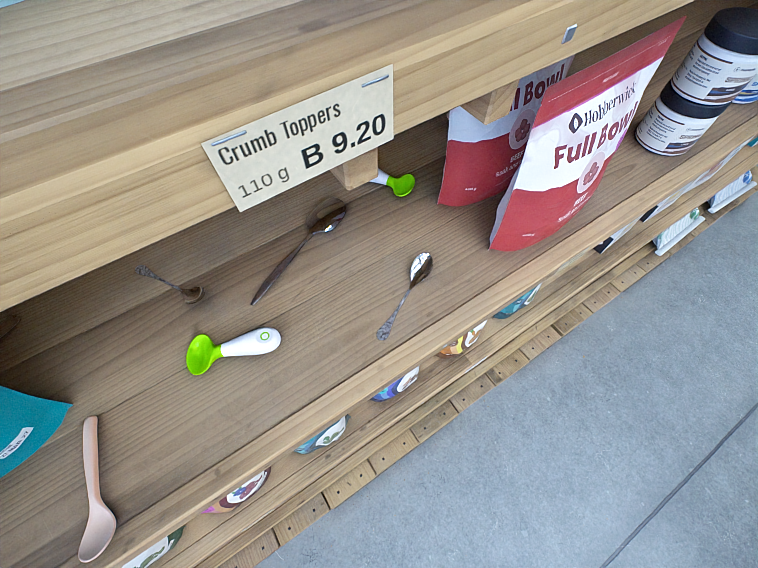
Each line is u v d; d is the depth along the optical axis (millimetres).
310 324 457
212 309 471
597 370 1195
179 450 383
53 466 378
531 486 1025
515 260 500
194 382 421
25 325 466
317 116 106
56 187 84
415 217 546
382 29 117
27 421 363
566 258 499
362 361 429
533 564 933
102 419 402
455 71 125
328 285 486
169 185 96
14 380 427
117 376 427
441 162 609
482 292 475
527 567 930
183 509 354
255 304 473
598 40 159
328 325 455
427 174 595
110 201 91
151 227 103
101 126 93
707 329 1261
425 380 754
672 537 955
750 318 1279
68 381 425
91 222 92
